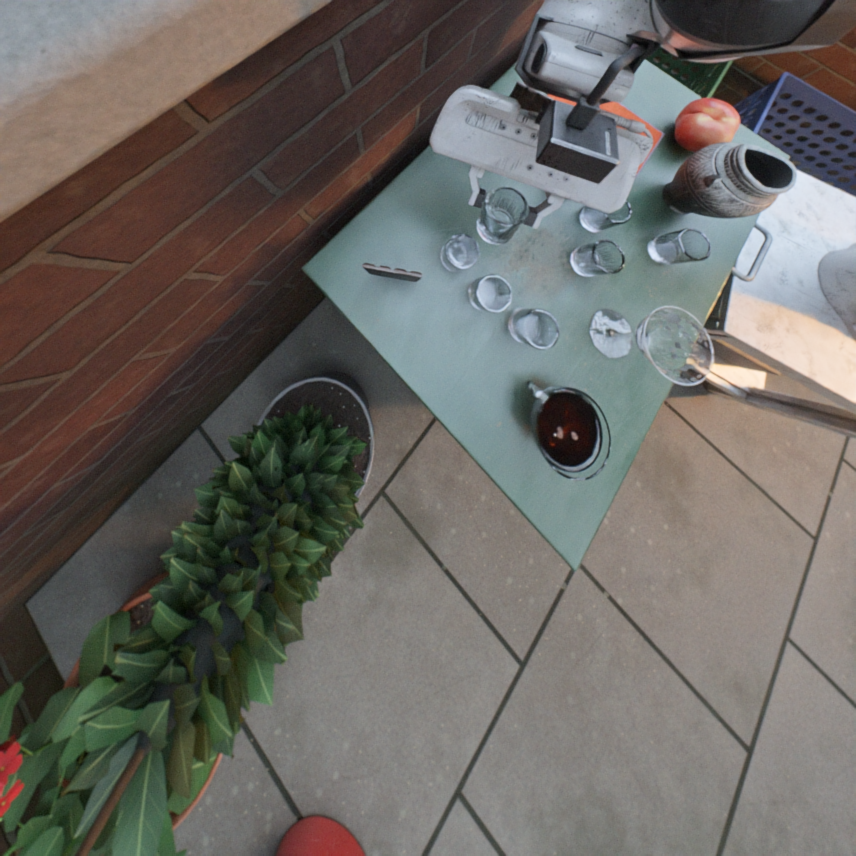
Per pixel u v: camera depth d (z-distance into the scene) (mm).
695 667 767
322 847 622
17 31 120
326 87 295
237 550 343
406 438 894
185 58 152
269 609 346
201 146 231
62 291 224
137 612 593
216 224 309
